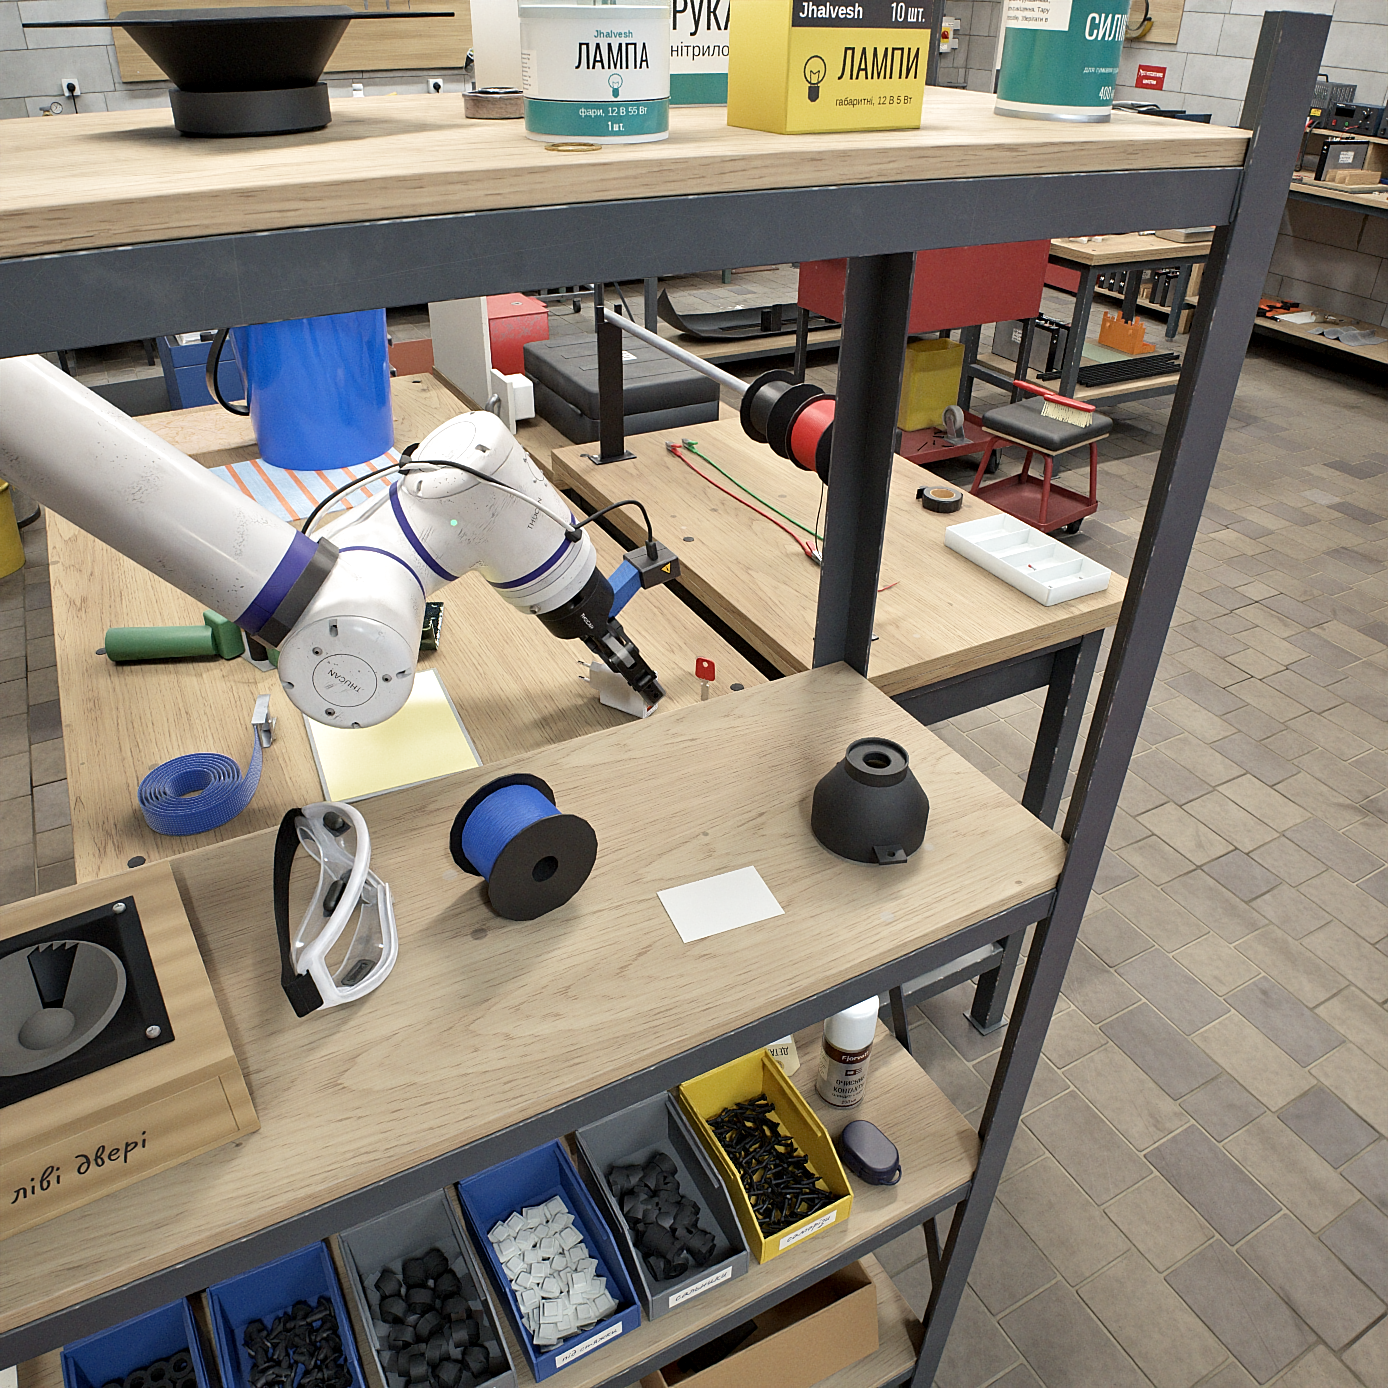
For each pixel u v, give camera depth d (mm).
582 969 749
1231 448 4251
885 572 1413
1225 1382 1358
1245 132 568
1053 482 3903
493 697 1156
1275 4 5174
